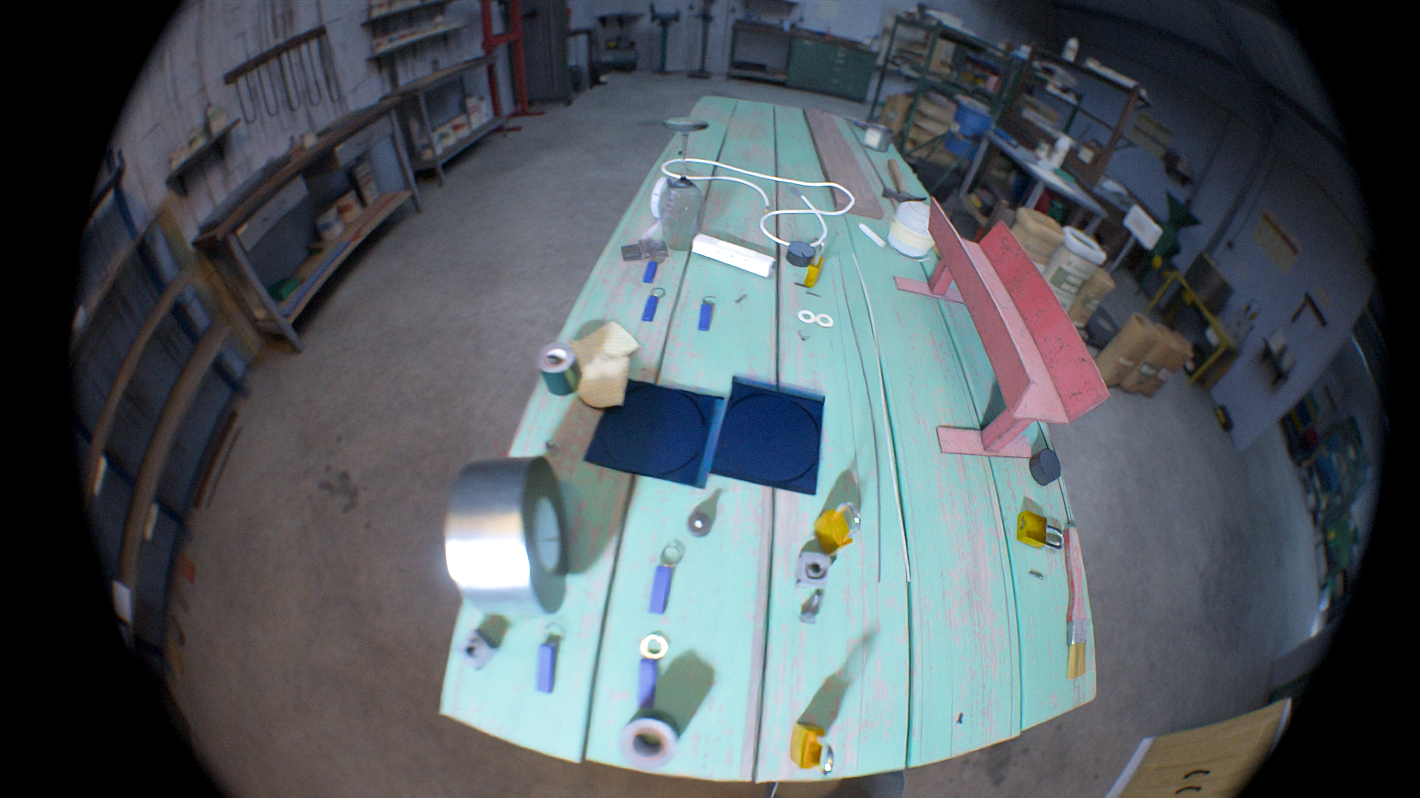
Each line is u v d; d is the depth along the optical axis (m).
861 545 0.399
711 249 0.661
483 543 0.235
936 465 0.470
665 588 0.347
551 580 0.290
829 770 0.193
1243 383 1.544
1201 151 1.710
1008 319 0.501
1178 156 2.034
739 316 0.600
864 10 4.229
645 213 0.766
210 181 0.597
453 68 2.078
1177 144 2.052
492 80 2.668
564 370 0.447
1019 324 0.498
